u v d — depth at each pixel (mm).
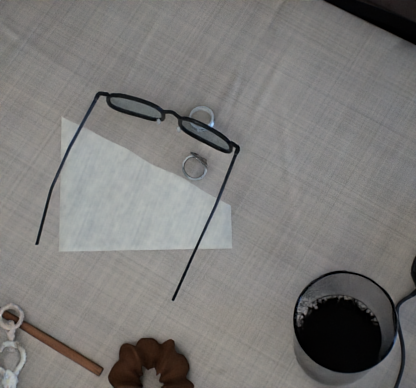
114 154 1109
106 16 1157
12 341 1037
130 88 1132
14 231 1083
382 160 1110
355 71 1139
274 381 1040
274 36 1151
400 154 1112
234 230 1086
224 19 1157
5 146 1111
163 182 1100
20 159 1107
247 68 1140
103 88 1131
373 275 1073
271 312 1060
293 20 1155
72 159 1107
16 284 1067
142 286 1067
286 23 1155
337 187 1100
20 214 1089
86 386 1037
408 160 1110
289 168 1106
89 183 1099
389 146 1114
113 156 1108
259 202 1095
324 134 1118
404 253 1080
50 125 1118
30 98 1127
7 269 1071
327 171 1105
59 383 1038
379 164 1108
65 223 1086
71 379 1039
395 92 1132
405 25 1325
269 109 1126
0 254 1076
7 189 1097
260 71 1139
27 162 1106
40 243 1080
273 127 1120
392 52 1142
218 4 1162
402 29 1324
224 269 1073
